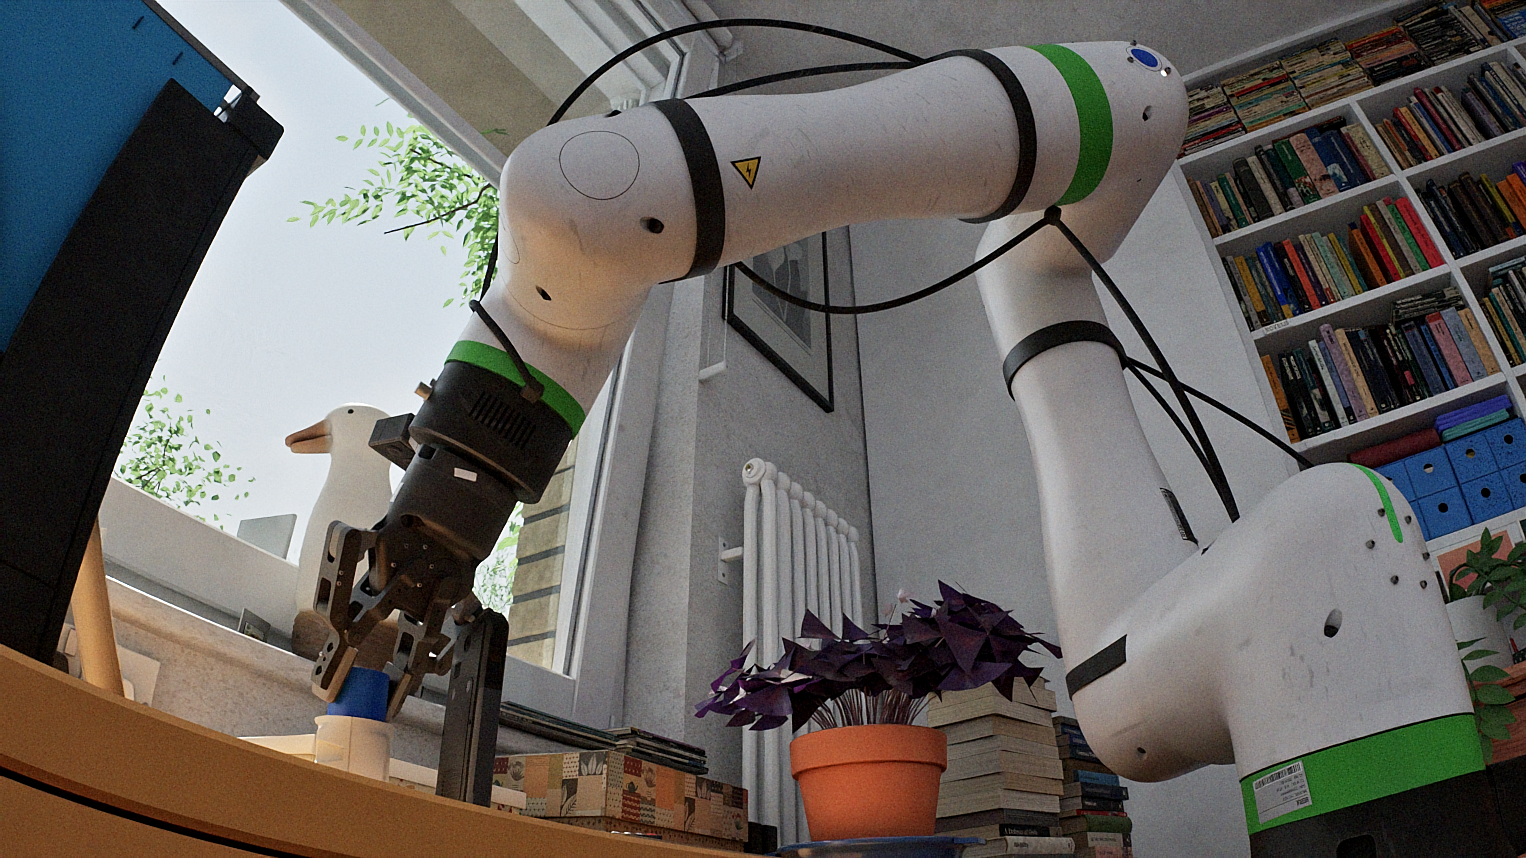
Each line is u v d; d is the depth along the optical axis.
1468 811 0.294
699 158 0.454
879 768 0.829
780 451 1.870
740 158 0.466
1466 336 1.587
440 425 0.507
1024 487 1.974
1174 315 1.947
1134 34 2.270
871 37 2.316
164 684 0.648
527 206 0.428
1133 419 0.659
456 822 0.273
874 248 2.627
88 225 0.252
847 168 0.503
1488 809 0.298
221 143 0.317
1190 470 1.751
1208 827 1.385
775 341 1.983
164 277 0.281
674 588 1.444
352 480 0.910
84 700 0.171
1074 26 2.261
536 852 0.302
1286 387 1.881
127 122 0.283
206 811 0.192
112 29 0.277
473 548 0.513
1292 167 2.039
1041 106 0.540
